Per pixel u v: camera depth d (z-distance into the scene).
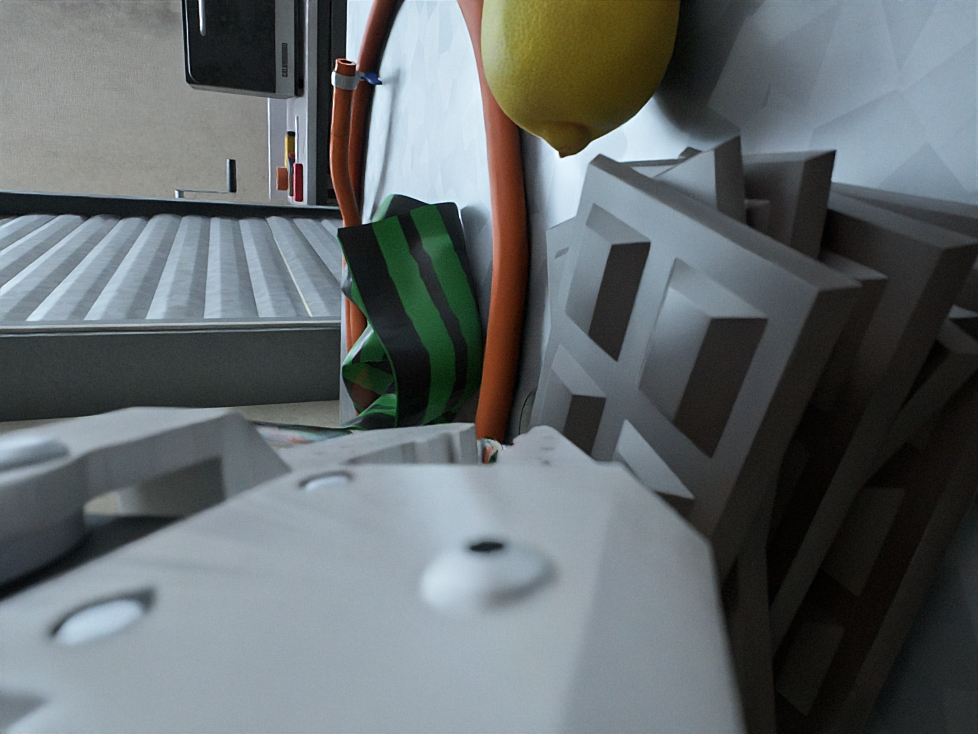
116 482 0.053
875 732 0.123
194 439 0.060
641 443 0.106
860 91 0.121
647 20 0.146
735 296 0.085
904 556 0.105
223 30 1.852
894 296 0.089
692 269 0.093
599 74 0.149
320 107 1.986
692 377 0.089
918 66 0.111
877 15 0.117
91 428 0.061
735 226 0.089
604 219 0.113
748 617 0.097
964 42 0.104
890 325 0.090
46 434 0.059
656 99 0.178
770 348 0.080
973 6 0.103
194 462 0.060
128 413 0.069
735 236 0.087
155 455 0.056
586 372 0.124
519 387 0.268
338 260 1.344
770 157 0.101
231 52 1.877
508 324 0.254
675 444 0.099
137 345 0.694
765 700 0.096
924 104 0.110
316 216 1.987
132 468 0.054
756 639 0.097
